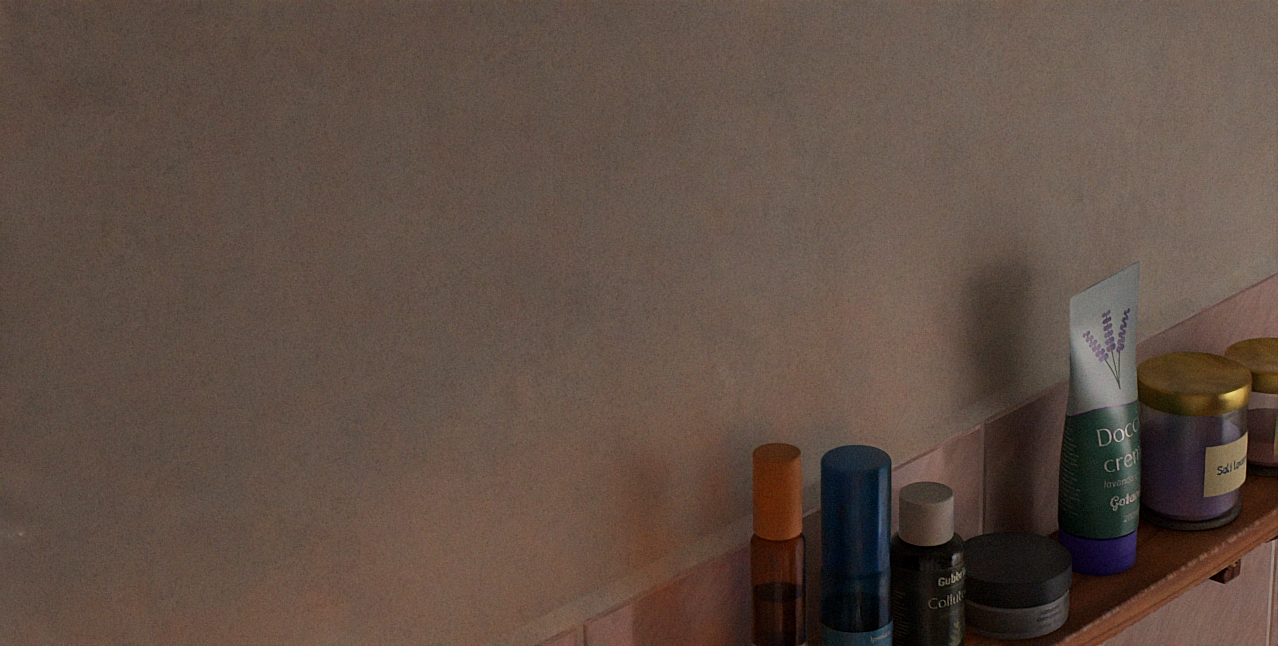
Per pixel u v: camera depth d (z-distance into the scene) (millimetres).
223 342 1445
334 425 1510
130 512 1427
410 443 1552
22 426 1369
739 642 1772
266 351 1467
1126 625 1895
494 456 1599
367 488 1537
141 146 1382
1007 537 1890
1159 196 2003
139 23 1365
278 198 1450
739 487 1752
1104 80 1926
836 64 1729
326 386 1501
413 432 1551
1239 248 2093
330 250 1482
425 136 1511
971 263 1866
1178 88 1991
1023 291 1913
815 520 1798
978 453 1904
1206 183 2042
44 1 1324
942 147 1818
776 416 1762
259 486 1483
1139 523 1990
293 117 1445
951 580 1786
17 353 1357
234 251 1438
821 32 1713
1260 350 2057
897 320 1825
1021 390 1930
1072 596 1898
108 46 1355
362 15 1462
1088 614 1875
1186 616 2140
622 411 1664
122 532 1426
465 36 1515
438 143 1518
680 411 1699
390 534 1556
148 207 1394
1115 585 1910
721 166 1677
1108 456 1893
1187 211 2033
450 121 1521
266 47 1423
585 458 1651
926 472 1868
